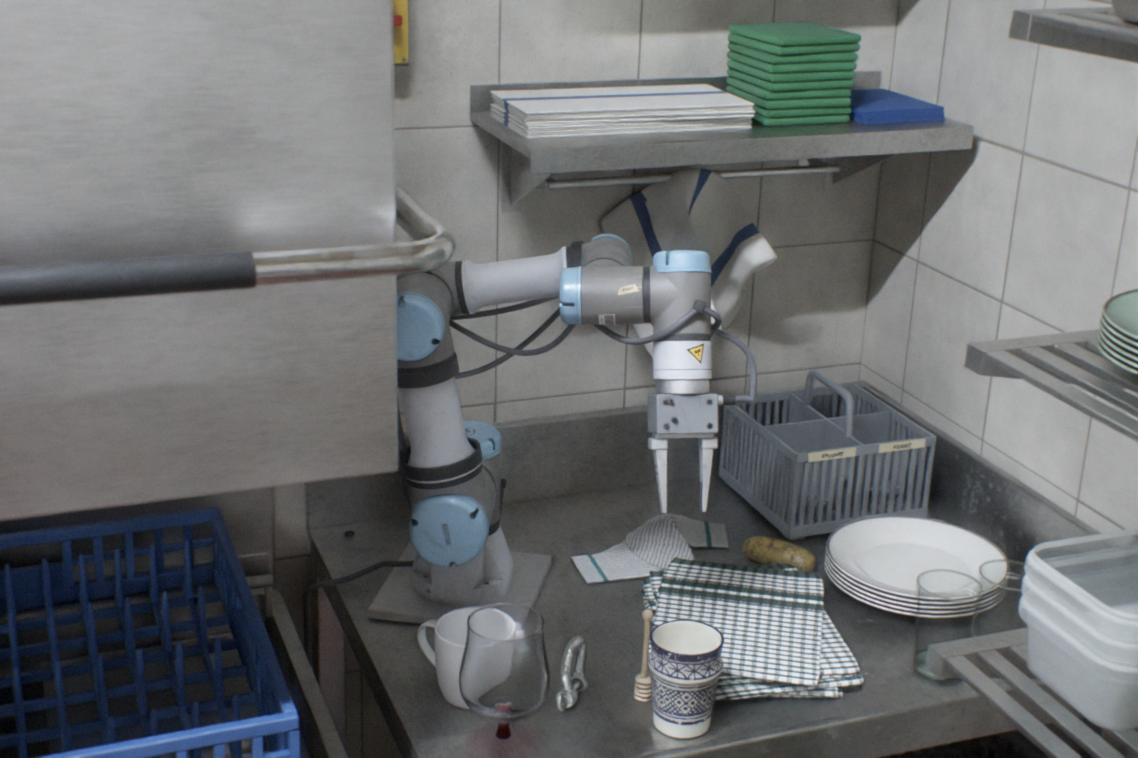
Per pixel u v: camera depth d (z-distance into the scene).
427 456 1.730
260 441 1.310
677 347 1.639
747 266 2.121
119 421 1.260
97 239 1.205
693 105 1.942
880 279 2.321
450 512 1.728
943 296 2.171
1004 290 2.040
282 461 1.323
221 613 2.053
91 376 1.240
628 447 2.251
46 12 1.137
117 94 1.173
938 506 2.205
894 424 2.233
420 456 1.735
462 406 2.176
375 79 1.239
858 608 1.949
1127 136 1.799
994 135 2.029
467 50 2.002
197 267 1.166
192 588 1.893
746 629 1.813
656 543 2.073
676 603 1.863
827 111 2.012
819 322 2.344
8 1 1.126
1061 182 1.913
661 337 1.642
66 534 1.874
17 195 1.173
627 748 1.646
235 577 1.770
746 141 1.920
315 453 1.331
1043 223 1.953
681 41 2.105
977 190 2.074
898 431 2.223
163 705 1.912
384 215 1.280
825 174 2.256
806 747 1.678
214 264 1.171
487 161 2.064
